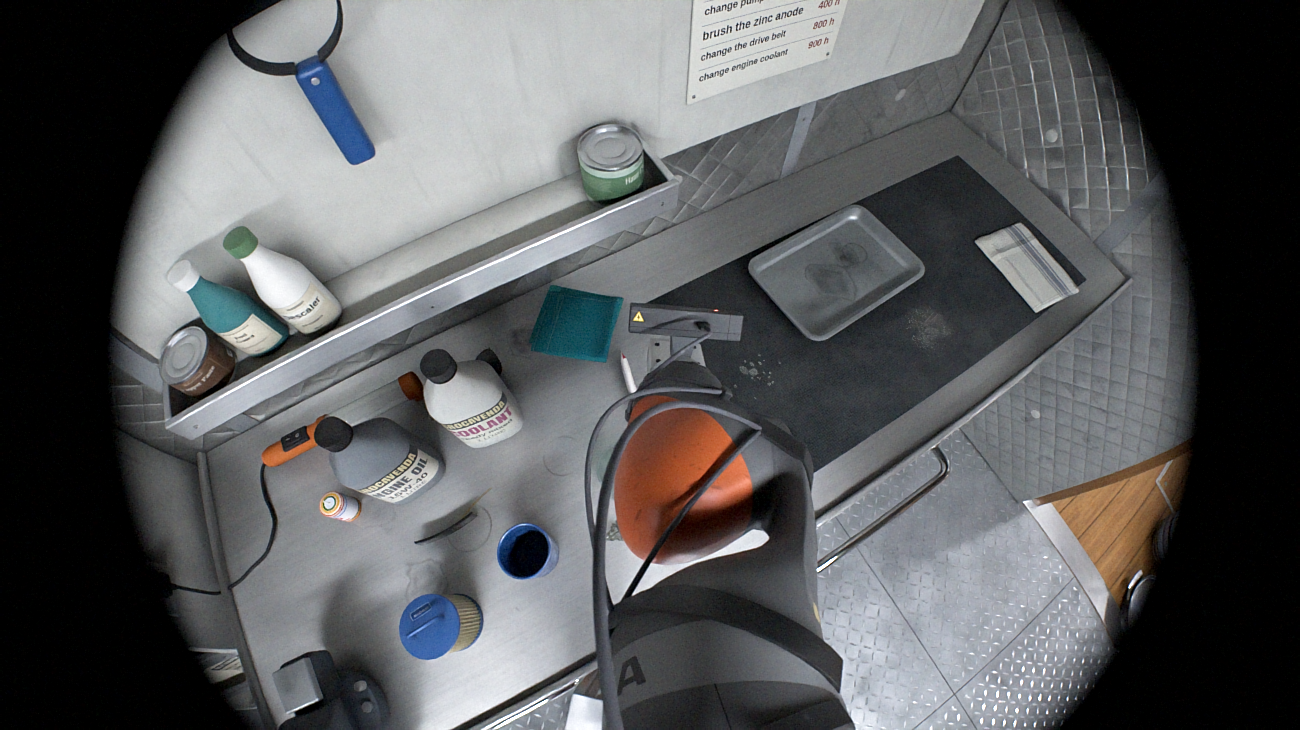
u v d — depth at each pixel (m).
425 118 0.528
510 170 0.653
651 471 0.351
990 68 1.018
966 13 0.845
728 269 0.932
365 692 0.593
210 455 0.766
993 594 1.448
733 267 0.934
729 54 0.672
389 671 0.632
